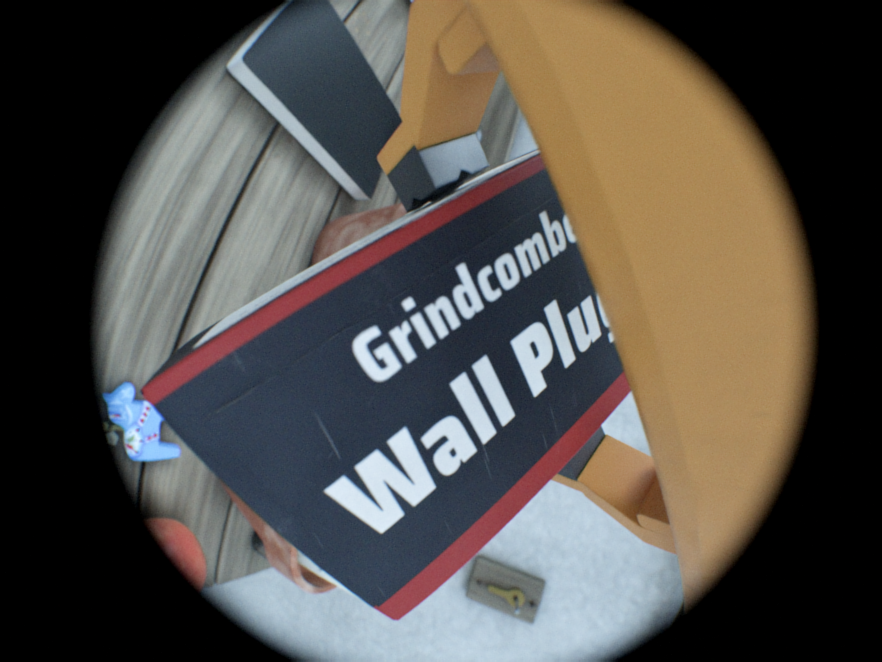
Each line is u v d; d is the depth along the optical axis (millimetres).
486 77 58
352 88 344
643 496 79
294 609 494
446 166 66
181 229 240
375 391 53
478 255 58
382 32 396
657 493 73
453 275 56
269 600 514
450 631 412
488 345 63
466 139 69
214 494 301
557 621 375
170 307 243
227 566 318
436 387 58
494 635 393
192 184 240
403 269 52
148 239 217
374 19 376
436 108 56
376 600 59
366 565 57
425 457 60
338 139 344
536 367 70
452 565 68
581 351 77
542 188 63
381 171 423
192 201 243
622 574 368
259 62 238
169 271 238
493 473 69
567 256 69
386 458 56
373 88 374
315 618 478
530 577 396
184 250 246
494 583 402
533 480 76
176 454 249
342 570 55
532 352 69
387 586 60
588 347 78
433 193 69
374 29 382
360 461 53
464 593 423
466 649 397
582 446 88
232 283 293
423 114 55
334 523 53
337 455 51
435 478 61
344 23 338
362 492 54
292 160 325
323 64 300
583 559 389
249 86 254
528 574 404
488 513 70
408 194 71
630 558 371
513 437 70
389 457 56
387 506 57
